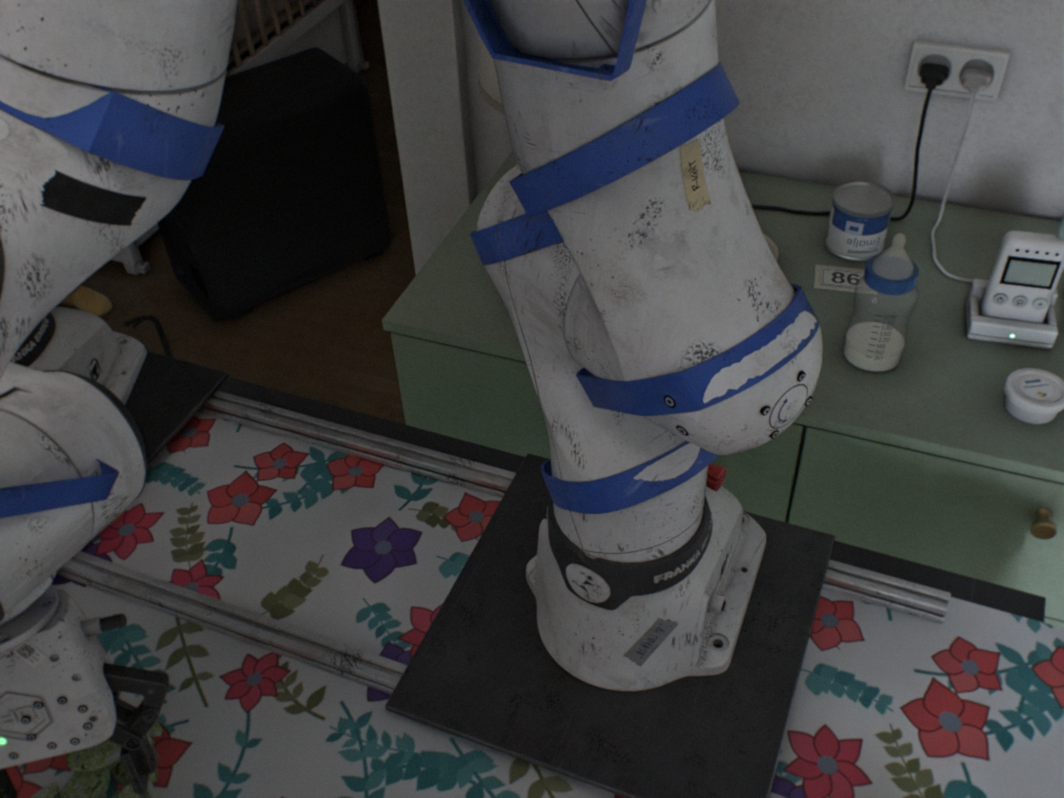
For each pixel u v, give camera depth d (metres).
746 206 0.556
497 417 1.318
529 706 0.809
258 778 0.803
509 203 0.651
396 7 1.512
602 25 0.450
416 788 0.792
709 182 0.527
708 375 0.541
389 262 2.747
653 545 0.722
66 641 0.659
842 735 0.810
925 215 1.393
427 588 0.929
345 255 2.674
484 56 1.259
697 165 0.517
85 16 0.378
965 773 0.783
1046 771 0.782
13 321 0.426
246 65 2.942
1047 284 1.149
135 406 1.082
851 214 1.283
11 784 0.738
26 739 0.678
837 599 0.902
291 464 1.048
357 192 2.592
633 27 0.440
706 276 0.536
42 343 0.982
